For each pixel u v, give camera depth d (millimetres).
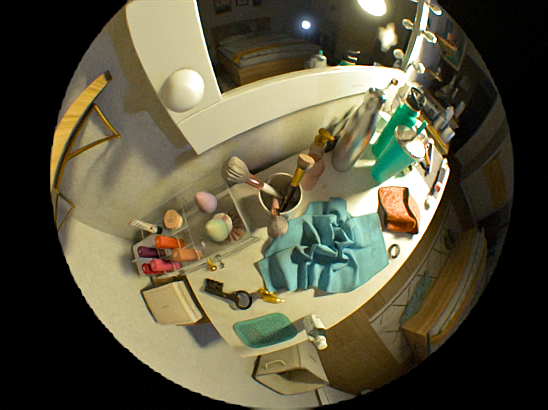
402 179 403
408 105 251
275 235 194
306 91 232
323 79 223
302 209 371
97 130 77
